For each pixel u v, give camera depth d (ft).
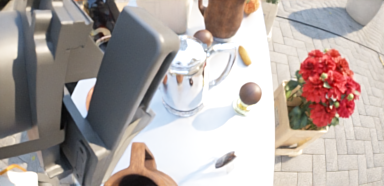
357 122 3.328
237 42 2.041
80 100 1.590
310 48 4.539
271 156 1.375
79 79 0.475
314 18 5.431
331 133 3.208
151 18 0.170
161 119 1.530
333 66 1.642
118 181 0.804
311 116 1.730
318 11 5.763
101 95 0.202
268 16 4.026
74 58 0.412
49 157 0.214
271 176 1.286
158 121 1.519
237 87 1.719
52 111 0.171
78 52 0.410
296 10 5.573
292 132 2.182
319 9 5.875
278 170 2.865
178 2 1.676
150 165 1.072
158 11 1.792
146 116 0.433
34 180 0.703
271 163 1.343
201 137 1.459
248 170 1.318
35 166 2.607
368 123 3.301
